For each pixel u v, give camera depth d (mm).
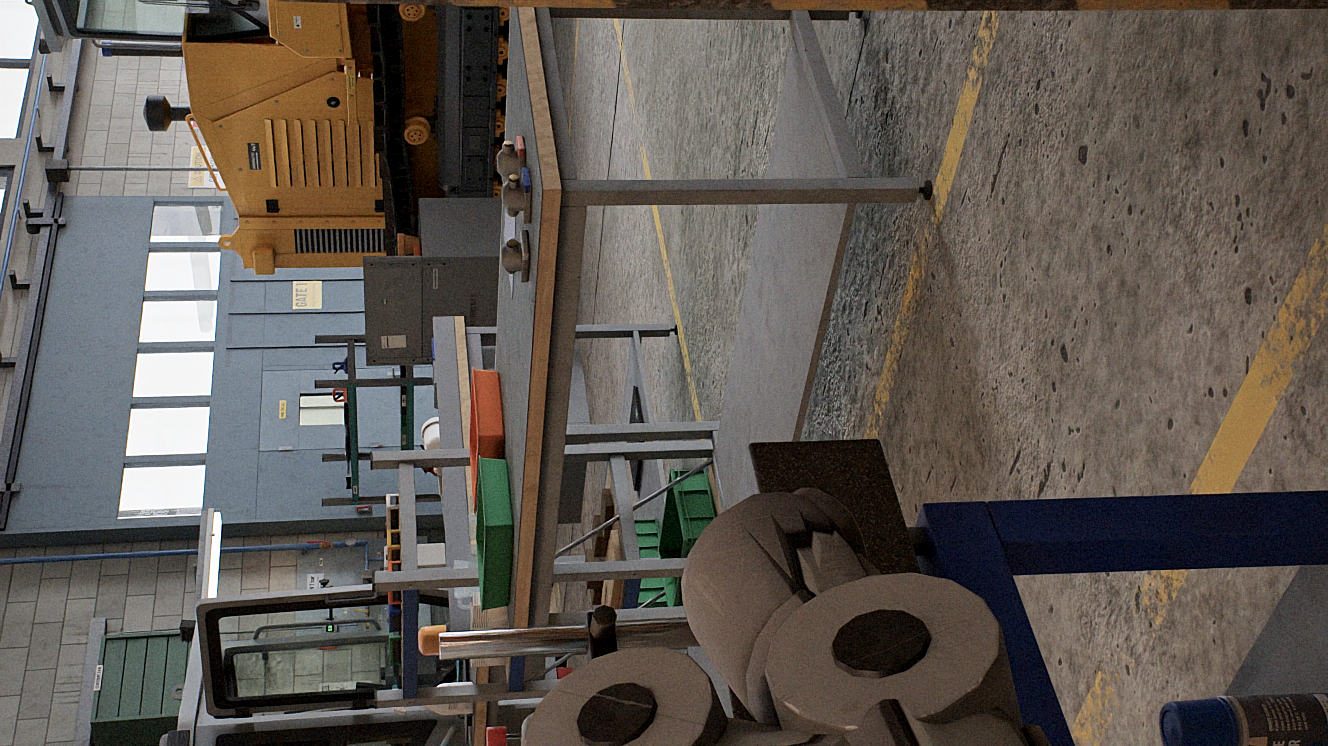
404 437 11160
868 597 133
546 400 3874
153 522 12740
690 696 128
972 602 130
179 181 15780
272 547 12738
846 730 121
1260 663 1687
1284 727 1517
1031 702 1360
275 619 12405
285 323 14382
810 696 125
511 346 4254
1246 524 1522
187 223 15597
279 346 14167
